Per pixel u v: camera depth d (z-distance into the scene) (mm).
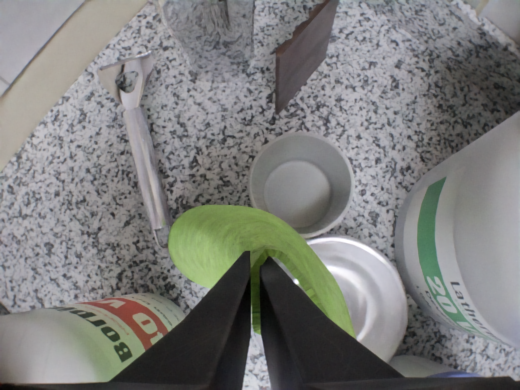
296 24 432
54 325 184
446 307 305
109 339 212
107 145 418
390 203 405
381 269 363
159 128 419
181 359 76
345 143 413
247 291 106
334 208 376
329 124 416
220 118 419
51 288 400
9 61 324
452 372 270
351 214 404
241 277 108
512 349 382
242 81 424
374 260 362
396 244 386
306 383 70
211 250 184
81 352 180
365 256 368
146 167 391
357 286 393
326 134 415
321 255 390
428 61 424
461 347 384
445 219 272
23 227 409
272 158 379
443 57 419
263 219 170
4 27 295
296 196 399
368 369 73
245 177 411
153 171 393
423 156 410
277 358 94
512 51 341
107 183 413
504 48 343
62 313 207
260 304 113
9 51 317
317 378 71
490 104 416
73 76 428
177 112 421
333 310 182
